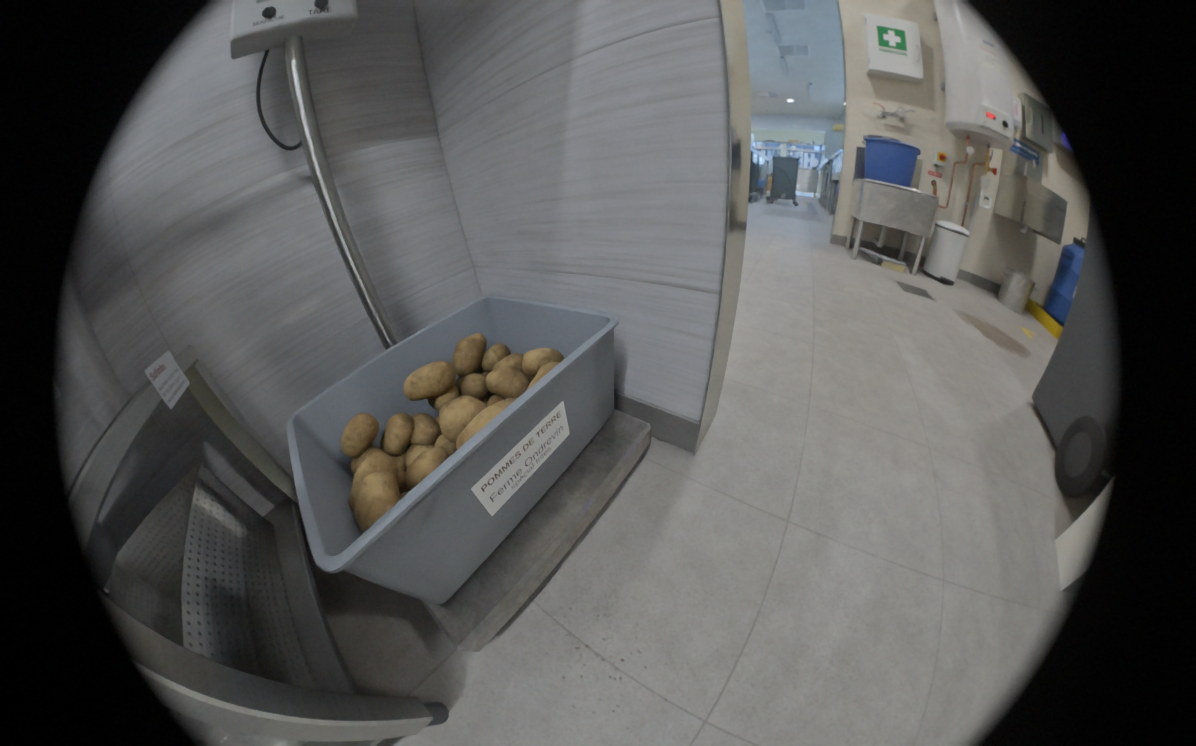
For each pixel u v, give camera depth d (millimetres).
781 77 3913
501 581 277
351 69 254
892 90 792
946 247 937
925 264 1134
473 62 297
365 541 158
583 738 190
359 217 390
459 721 201
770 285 1078
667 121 237
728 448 491
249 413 317
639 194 308
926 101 668
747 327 821
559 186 365
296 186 285
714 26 148
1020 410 318
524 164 375
